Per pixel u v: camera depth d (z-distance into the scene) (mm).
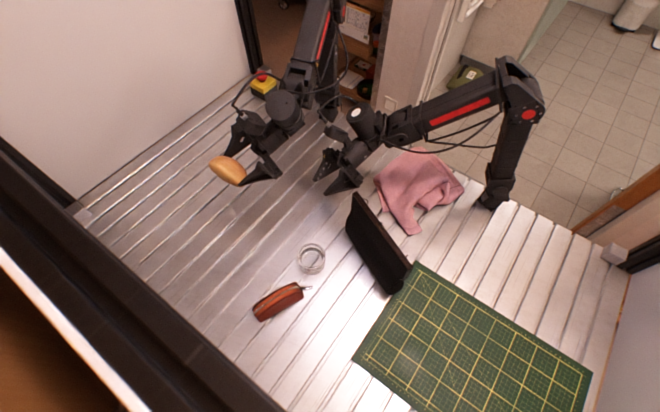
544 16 1987
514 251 882
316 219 927
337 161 804
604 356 749
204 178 997
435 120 703
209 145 1066
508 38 2188
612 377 704
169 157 1038
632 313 763
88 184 957
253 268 849
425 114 700
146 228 906
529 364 736
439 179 925
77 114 835
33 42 693
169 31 917
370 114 731
